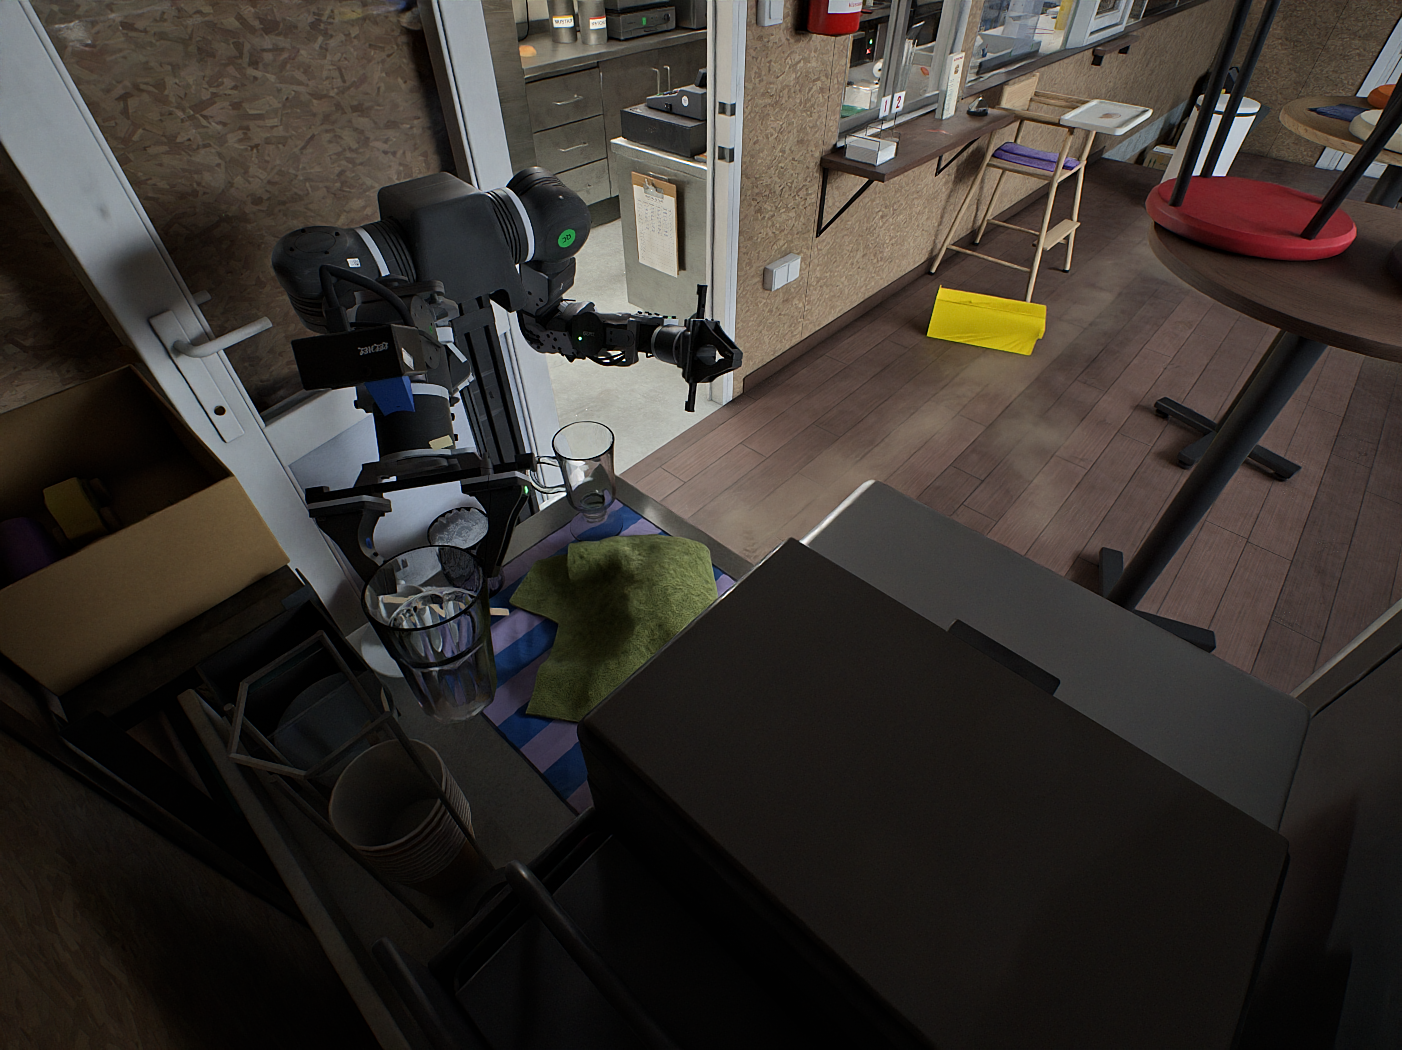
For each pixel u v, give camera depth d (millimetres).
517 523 1207
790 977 290
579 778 662
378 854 465
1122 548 2058
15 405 1044
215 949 647
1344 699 405
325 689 703
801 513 2179
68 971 418
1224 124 1221
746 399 2634
